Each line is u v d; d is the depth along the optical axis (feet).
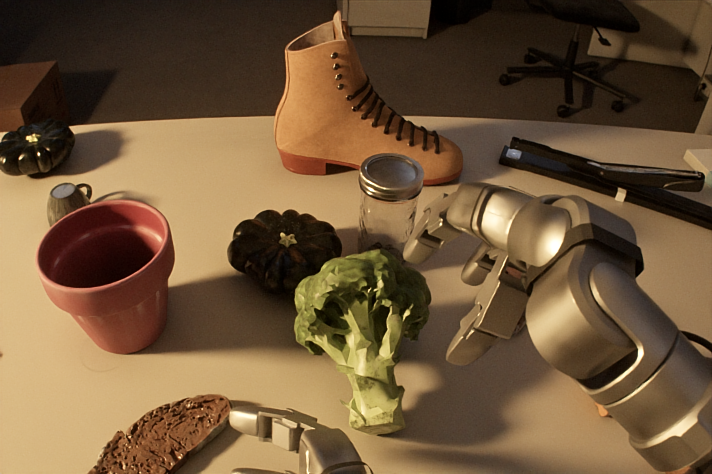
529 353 2.155
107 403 1.908
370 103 2.637
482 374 2.081
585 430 1.929
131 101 8.121
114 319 1.849
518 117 8.252
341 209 2.678
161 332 2.116
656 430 0.909
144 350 2.074
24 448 1.756
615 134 3.345
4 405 1.861
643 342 0.892
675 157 3.228
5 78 6.748
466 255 2.508
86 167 2.844
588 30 11.243
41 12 11.016
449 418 1.949
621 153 3.195
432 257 2.488
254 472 1.625
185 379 2.000
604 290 0.911
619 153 3.193
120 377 1.986
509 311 1.290
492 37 10.391
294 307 2.257
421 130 2.858
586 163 2.851
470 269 1.673
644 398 0.900
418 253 1.628
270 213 2.337
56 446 1.775
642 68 10.105
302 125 2.640
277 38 9.805
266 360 2.078
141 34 9.923
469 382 2.054
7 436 1.779
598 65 9.256
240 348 2.108
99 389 1.944
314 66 2.423
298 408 1.948
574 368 0.967
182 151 2.959
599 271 0.935
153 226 2.040
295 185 2.788
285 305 2.261
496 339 1.352
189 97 8.215
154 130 3.098
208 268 2.378
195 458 1.794
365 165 2.163
